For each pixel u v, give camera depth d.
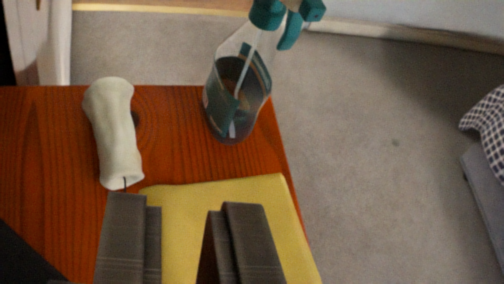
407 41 2.289
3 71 0.987
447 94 2.163
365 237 1.577
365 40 2.172
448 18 2.199
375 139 1.841
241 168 0.530
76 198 0.447
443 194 1.803
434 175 1.842
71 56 1.591
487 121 1.604
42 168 0.450
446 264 1.623
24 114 0.475
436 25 2.234
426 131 1.968
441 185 1.826
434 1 2.066
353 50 2.100
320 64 1.974
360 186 1.689
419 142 1.916
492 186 1.681
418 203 1.735
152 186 0.471
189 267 0.438
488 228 1.697
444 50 2.367
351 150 1.769
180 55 1.754
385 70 2.098
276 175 0.533
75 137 0.482
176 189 0.479
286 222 0.501
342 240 1.542
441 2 2.080
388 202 1.691
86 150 0.479
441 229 1.703
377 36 2.206
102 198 0.457
